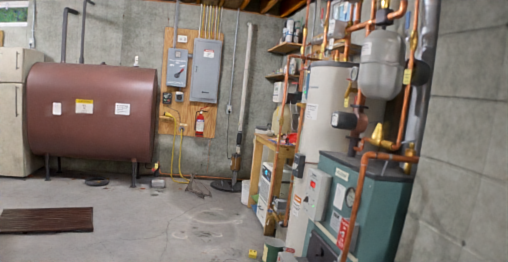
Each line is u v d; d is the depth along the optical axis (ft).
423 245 3.165
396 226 3.842
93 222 8.802
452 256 2.732
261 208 9.805
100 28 12.518
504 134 2.204
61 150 11.635
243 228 9.575
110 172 14.130
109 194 11.270
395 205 3.760
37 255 6.694
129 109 11.271
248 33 12.750
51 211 8.901
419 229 3.253
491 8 2.266
